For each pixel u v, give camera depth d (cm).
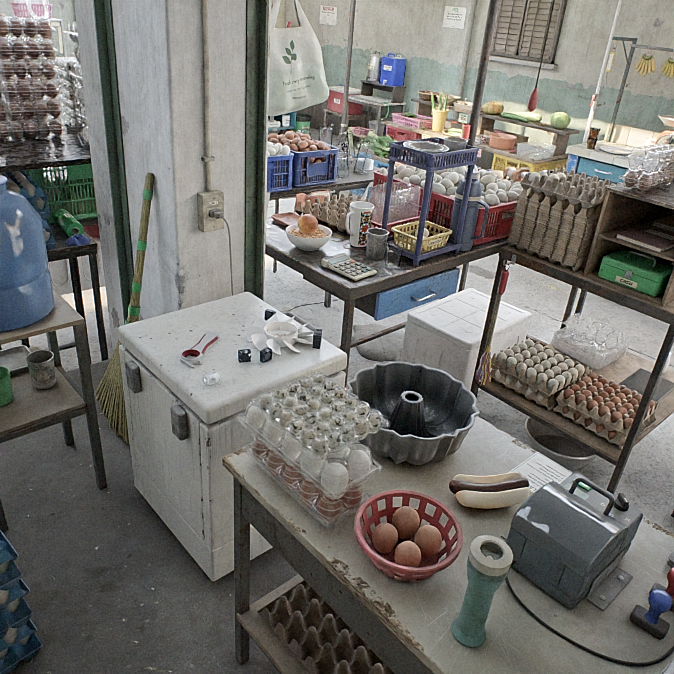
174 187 177.9
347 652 128.3
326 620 130.8
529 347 270.7
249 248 204.4
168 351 153.5
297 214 248.4
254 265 208.8
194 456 146.3
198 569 168.1
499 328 302.2
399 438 110.5
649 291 203.0
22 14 457.5
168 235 188.5
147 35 165.6
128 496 190.0
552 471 119.6
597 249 214.0
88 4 187.4
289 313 180.8
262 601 139.4
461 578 95.6
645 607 93.2
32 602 155.1
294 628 131.5
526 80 633.4
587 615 91.2
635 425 215.7
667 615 92.1
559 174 227.4
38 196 221.3
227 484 148.5
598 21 564.4
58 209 258.0
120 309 237.0
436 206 246.3
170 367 147.2
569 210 213.9
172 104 167.0
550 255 224.0
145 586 162.0
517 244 237.4
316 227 218.9
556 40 594.3
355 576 94.5
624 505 97.4
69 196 260.4
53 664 141.4
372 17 761.9
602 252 217.9
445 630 87.4
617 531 90.5
